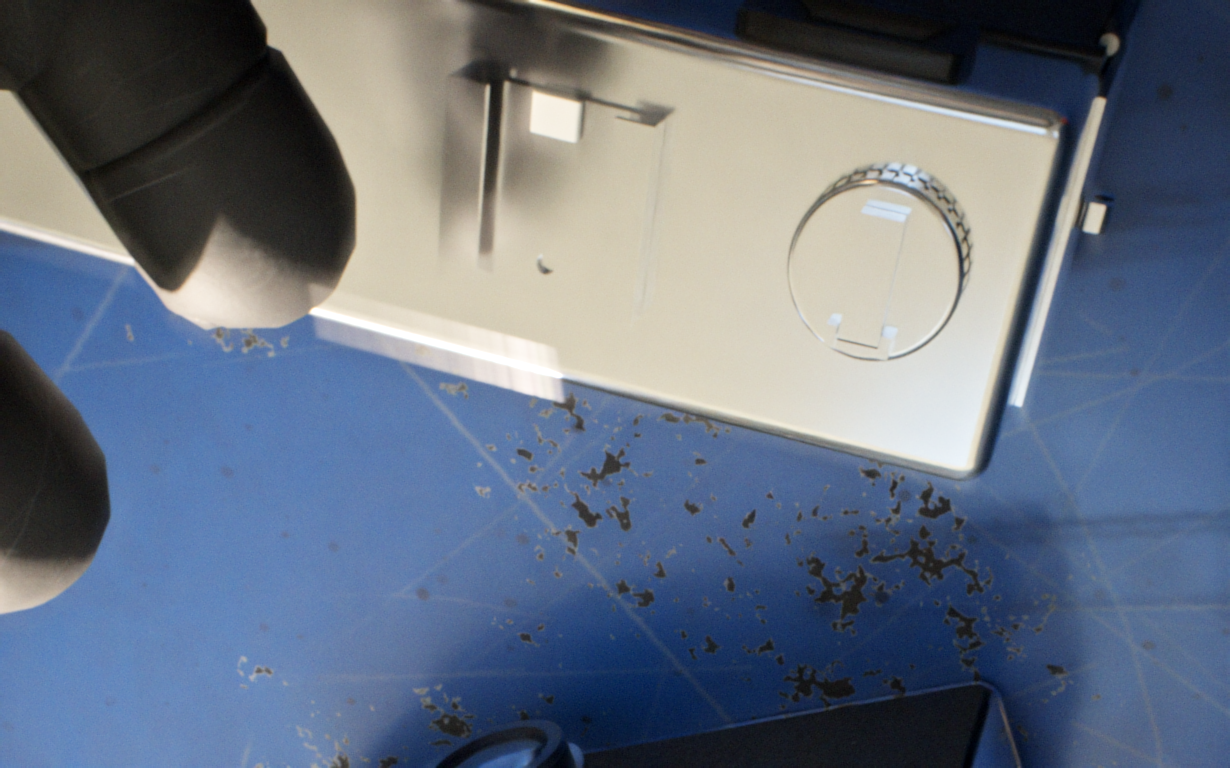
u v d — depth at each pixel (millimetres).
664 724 299
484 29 178
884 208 172
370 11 180
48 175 198
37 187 199
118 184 141
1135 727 277
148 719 328
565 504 284
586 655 297
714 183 179
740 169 178
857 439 188
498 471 284
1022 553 268
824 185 176
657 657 293
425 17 179
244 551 304
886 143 173
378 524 295
